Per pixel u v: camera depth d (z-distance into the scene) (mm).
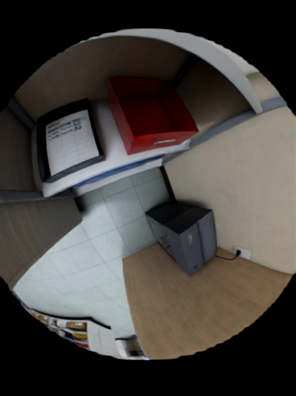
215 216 522
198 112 344
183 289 372
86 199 746
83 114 292
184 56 135
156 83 287
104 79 219
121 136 346
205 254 454
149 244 933
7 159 101
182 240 387
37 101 124
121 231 844
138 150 353
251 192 277
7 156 99
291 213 103
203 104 296
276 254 148
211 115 299
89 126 307
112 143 348
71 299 593
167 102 368
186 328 146
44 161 242
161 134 272
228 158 331
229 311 131
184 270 478
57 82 114
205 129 366
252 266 261
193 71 204
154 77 276
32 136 215
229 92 166
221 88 179
